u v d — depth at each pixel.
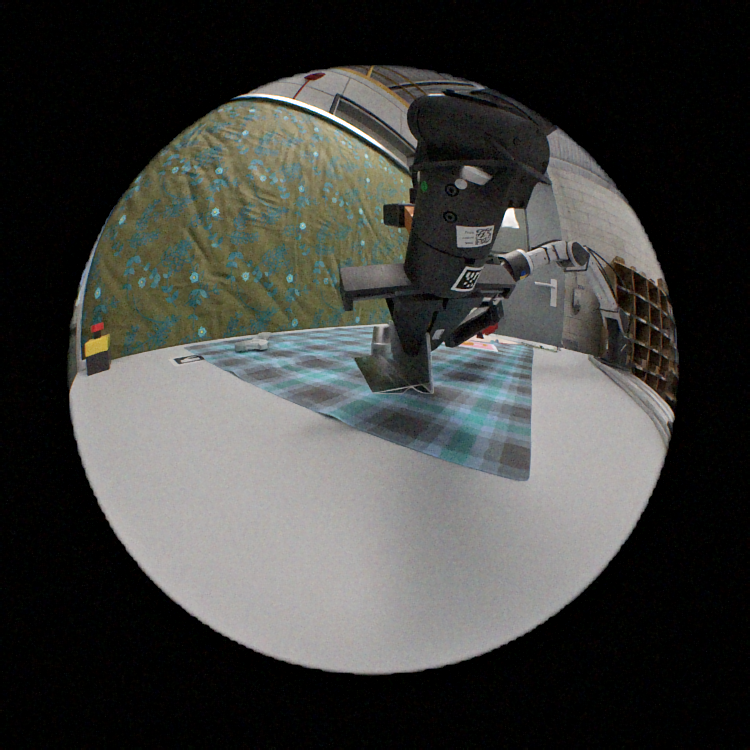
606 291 0.414
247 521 0.082
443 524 0.091
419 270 0.169
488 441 0.162
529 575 0.053
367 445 0.156
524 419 0.197
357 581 0.062
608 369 0.432
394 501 0.107
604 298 0.433
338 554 0.074
